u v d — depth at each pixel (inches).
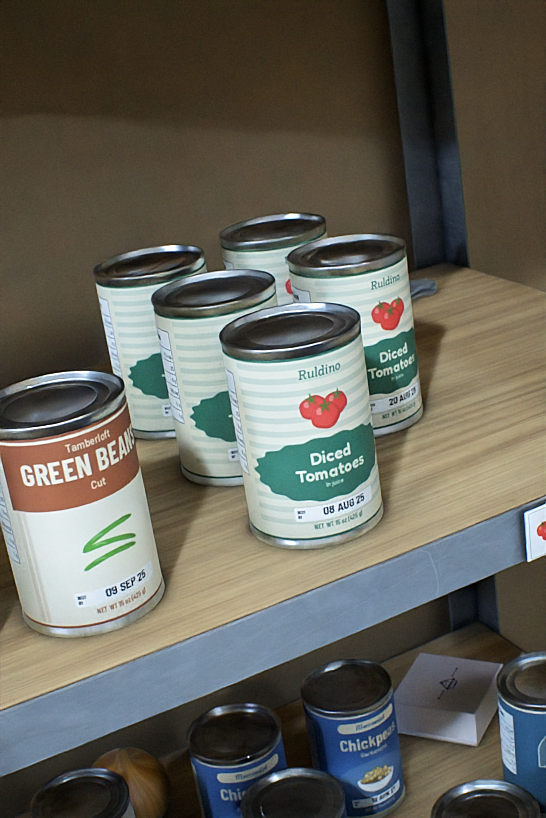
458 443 30.19
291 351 24.73
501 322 37.90
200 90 40.18
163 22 39.00
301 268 30.23
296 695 48.58
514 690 38.35
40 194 38.68
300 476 25.75
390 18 41.41
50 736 22.86
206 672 24.08
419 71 42.47
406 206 44.95
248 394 25.50
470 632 49.58
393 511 27.39
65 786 37.10
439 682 44.40
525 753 38.12
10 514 23.76
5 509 23.83
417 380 31.77
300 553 26.23
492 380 33.64
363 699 39.10
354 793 39.62
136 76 39.07
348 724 38.62
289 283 33.48
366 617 25.53
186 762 44.42
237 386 25.71
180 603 25.01
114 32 38.36
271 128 41.70
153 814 40.19
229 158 41.29
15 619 25.33
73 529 23.49
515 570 52.19
